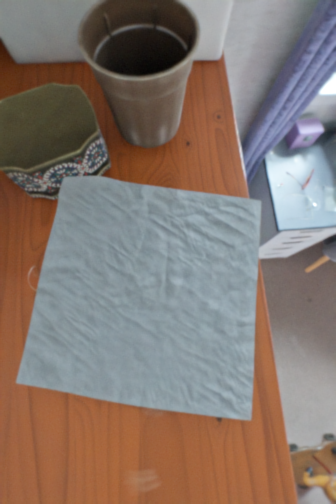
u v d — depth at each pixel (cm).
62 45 46.5
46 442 34.8
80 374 36.9
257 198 157.9
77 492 33.5
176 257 41.2
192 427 35.6
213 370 37.3
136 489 33.7
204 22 43.6
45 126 35.7
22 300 39.3
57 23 42.8
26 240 41.6
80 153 35.6
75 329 38.3
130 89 32.0
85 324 38.5
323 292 192.7
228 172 45.1
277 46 93.7
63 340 37.9
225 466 34.5
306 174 133.4
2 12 40.9
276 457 34.9
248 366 37.5
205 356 37.7
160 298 39.6
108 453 34.7
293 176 133.0
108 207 43.0
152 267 40.8
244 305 39.6
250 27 86.5
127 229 42.1
